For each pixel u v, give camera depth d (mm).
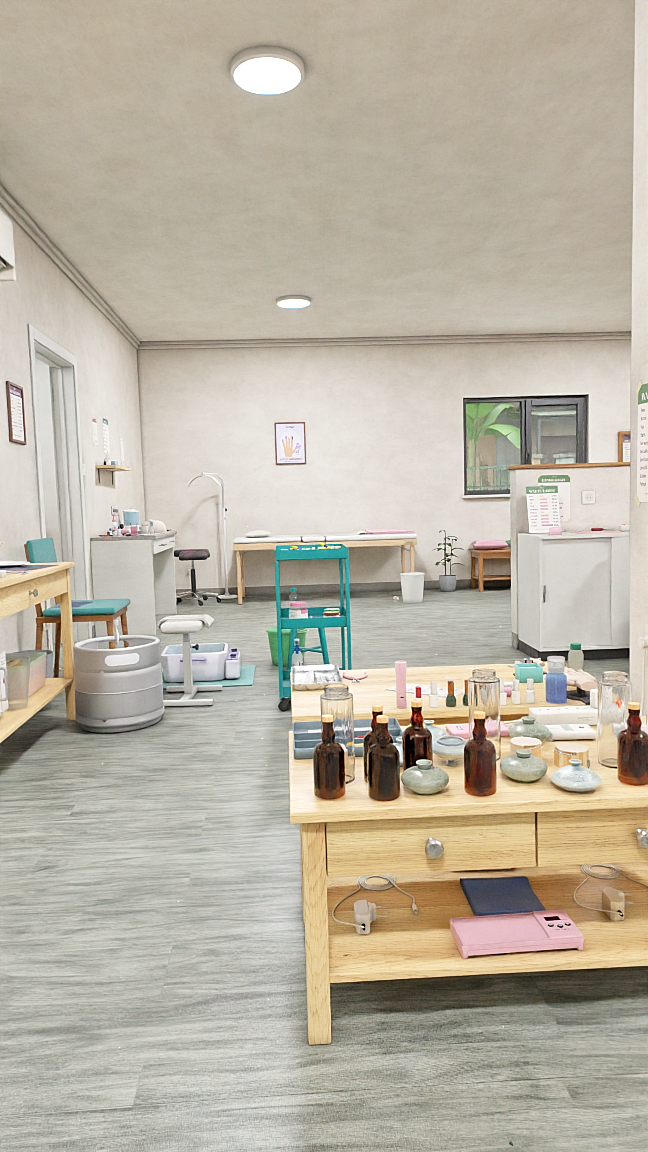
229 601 8159
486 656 4935
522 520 5059
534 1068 1376
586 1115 1270
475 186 4443
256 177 4231
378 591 8666
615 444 8682
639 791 1440
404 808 1398
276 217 4825
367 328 7975
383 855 1428
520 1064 1386
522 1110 1284
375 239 5282
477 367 8535
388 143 3879
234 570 8591
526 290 6704
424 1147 1216
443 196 4574
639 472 2029
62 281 5546
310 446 8517
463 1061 1397
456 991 1593
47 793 2773
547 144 3948
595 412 8641
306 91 3371
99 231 4984
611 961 1468
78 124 3604
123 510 7360
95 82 3257
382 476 8584
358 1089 1338
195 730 3493
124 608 4607
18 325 4573
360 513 8606
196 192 4410
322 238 5230
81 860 2236
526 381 8574
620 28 2996
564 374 8588
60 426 5758
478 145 3932
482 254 5678
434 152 3994
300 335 8212
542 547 4662
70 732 3523
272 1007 1560
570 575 4685
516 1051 1418
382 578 8680
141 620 6140
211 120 3598
